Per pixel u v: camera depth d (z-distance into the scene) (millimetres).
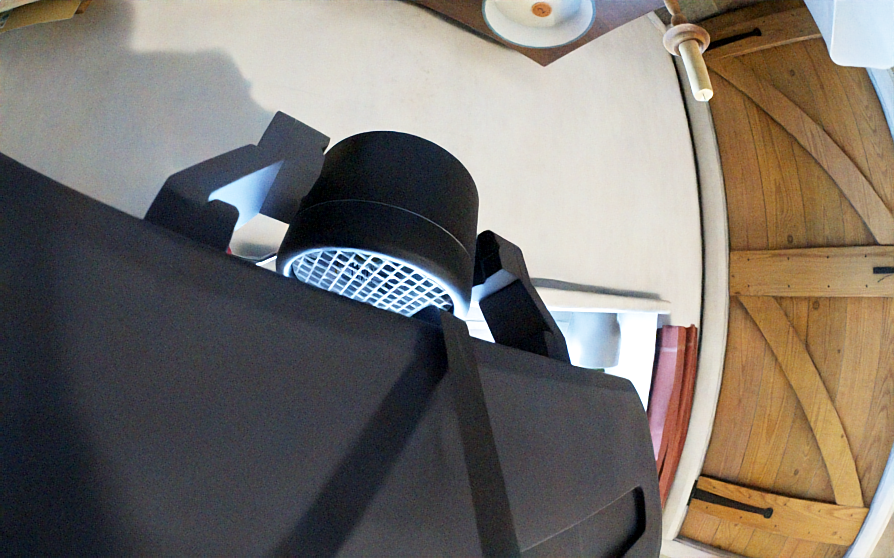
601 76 569
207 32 218
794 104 538
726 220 807
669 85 825
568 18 298
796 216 599
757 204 717
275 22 256
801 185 575
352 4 301
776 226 661
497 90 413
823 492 362
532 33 327
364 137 80
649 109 693
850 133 382
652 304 584
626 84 632
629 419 90
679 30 159
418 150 79
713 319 809
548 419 60
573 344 588
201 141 232
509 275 99
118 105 177
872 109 276
